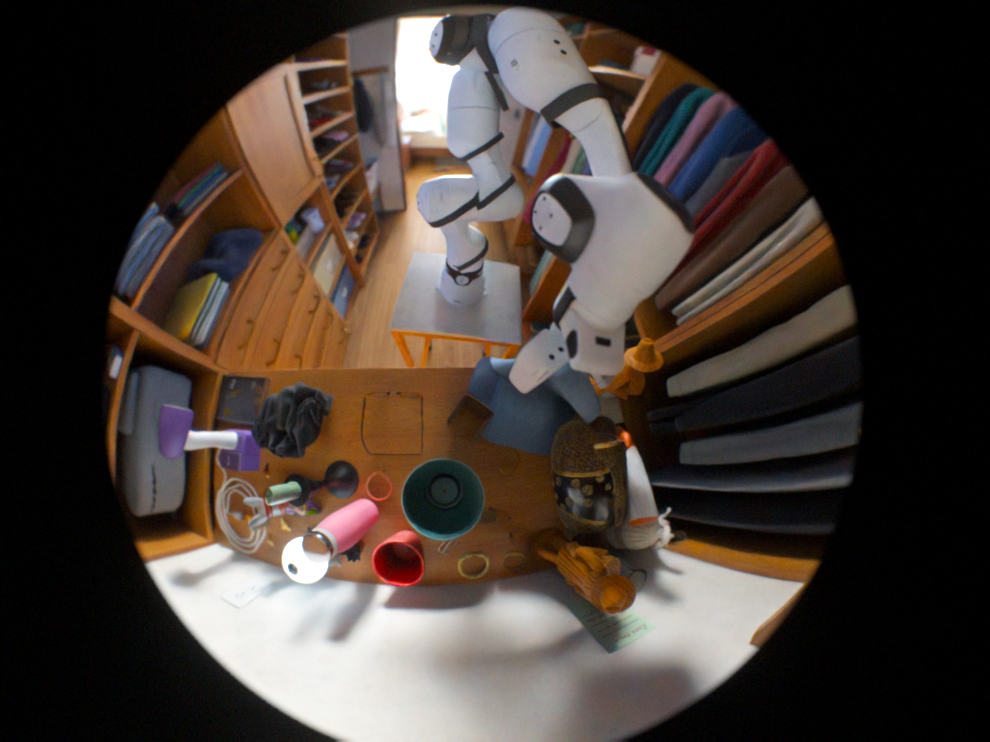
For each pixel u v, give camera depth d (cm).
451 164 255.5
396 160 143.2
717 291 32.5
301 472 41.6
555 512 48.3
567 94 10.7
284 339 72.9
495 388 55.0
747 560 16.8
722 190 20.7
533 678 13.7
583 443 40.7
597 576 24.0
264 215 47.5
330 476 41.1
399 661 16.4
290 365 79.0
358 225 141.8
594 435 41.3
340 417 47.5
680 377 45.5
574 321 21.5
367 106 79.2
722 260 28.4
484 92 18.4
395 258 175.7
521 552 43.6
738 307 24.7
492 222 212.7
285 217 56.6
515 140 132.7
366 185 125.0
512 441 51.4
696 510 37.7
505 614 28.9
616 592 19.5
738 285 26.0
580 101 11.0
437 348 154.2
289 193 53.7
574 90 10.0
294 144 41.4
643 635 15.9
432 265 72.6
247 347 52.0
